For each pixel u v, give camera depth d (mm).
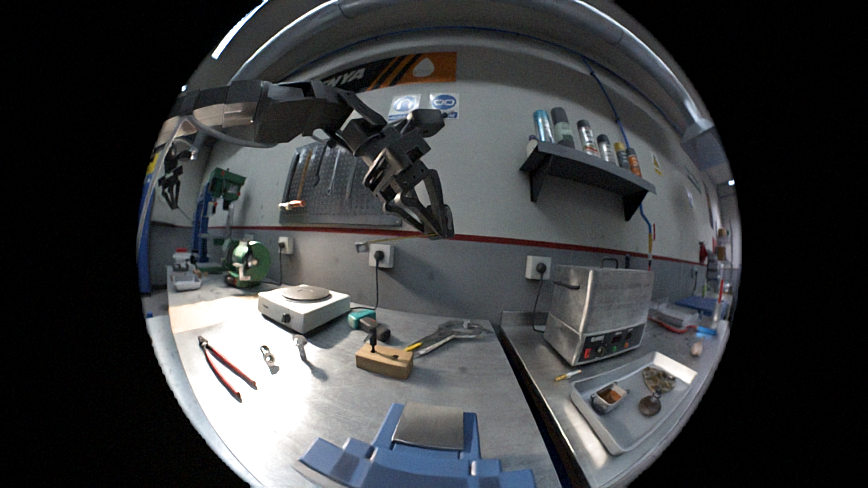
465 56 686
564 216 630
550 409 197
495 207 660
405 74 714
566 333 365
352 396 210
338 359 304
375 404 205
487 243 661
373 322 466
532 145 600
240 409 66
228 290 408
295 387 179
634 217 579
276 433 74
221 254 885
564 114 477
